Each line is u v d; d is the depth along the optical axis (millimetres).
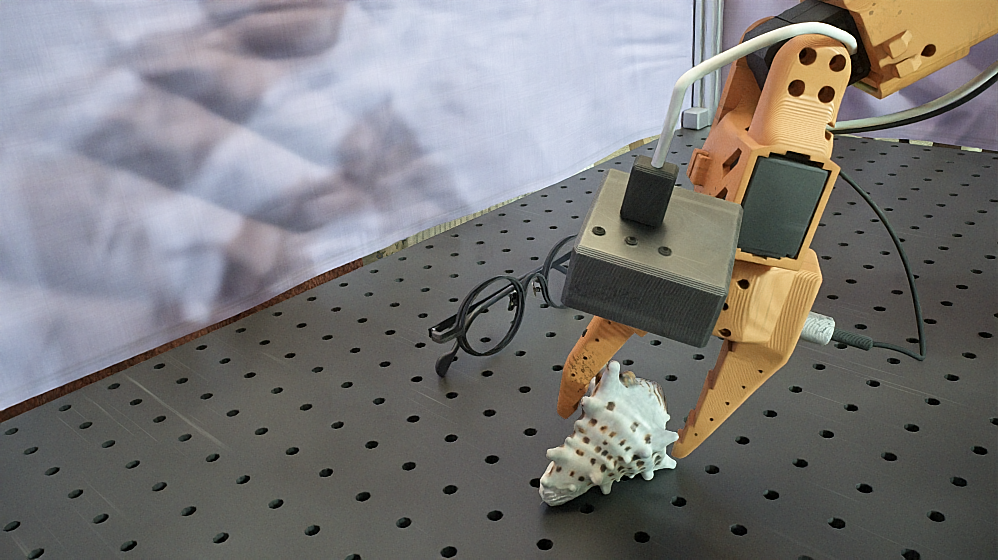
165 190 469
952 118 713
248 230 515
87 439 406
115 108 439
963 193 614
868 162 695
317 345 475
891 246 538
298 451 386
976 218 569
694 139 798
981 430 359
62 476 380
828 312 464
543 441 375
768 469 345
